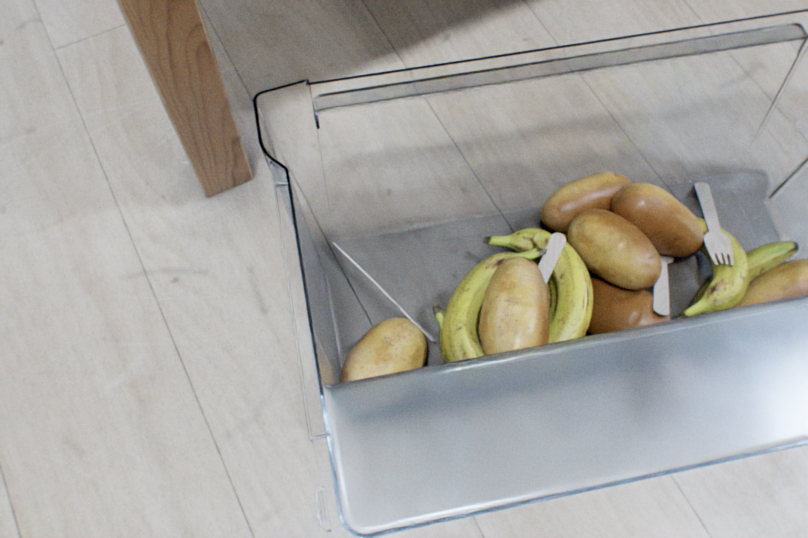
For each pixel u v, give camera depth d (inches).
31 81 36.36
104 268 32.18
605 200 30.84
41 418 29.37
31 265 32.18
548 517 28.07
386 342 27.97
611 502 28.34
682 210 29.67
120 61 36.98
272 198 33.80
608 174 31.53
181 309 31.43
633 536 27.83
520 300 26.66
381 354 27.54
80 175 34.14
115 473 28.52
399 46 37.69
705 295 29.20
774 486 28.69
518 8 38.91
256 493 28.28
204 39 25.71
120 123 35.40
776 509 28.32
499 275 27.62
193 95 27.72
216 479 28.48
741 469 28.95
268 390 30.00
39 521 27.73
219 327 31.11
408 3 38.93
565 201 30.69
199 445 29.02
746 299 29.80
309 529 27.76
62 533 27.56
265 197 33.81
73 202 33.54
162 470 28.59
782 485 28.71
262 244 32.80
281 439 29.17
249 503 28.12
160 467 28.64
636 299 28.40
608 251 28.01
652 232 29.49
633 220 29.37
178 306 31.48
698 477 28.79
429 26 38.28
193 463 28.72
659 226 29.29
